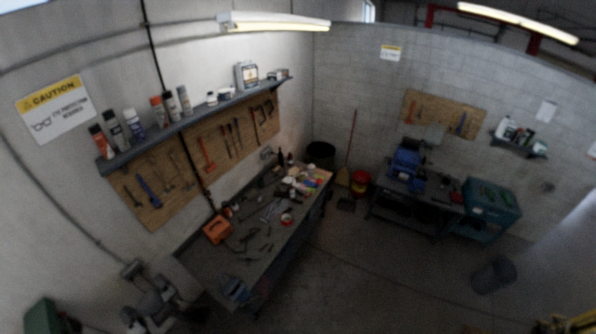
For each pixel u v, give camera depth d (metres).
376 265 2.101
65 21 0.421
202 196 1.580
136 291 1.104
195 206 1.534
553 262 1.338
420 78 1.910
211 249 1.519
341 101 2.696
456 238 2.197
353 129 2.843
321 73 2.613
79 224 0.710
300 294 1.894
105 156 0.725
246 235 1.609
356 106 2.609
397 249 2.239
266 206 1.925
